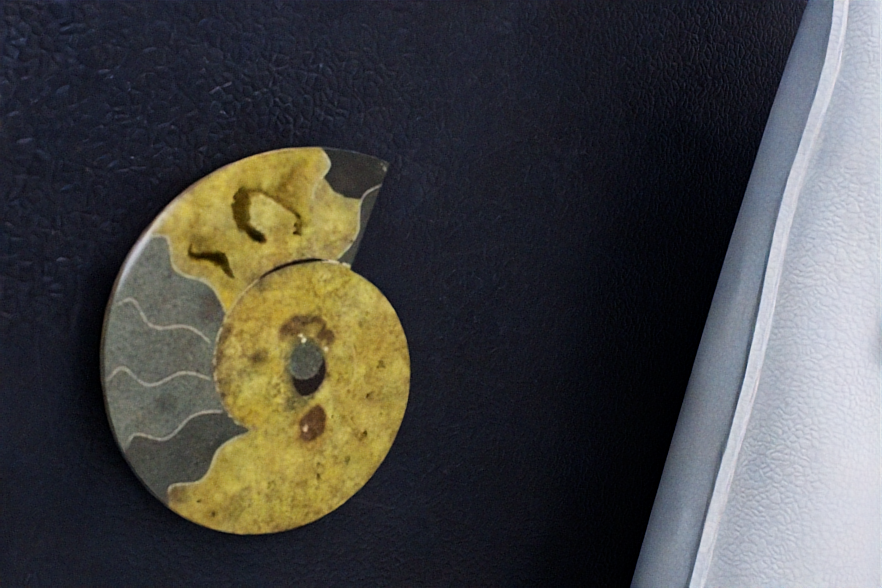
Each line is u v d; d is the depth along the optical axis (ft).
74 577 0.629
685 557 0.749
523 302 0.801
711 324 0.785
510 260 0.787
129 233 0.617
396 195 0.720
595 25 0.800
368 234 0.712
